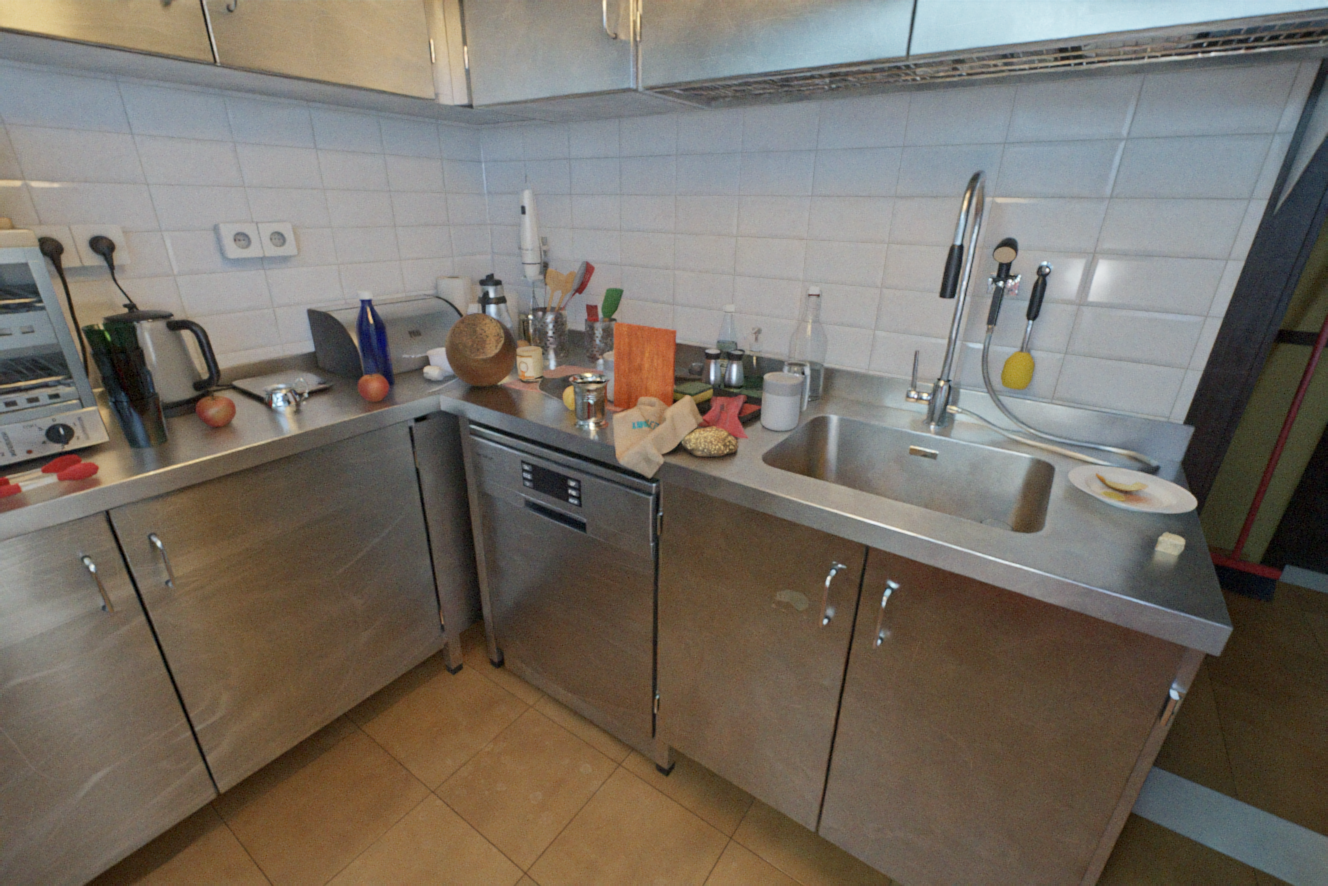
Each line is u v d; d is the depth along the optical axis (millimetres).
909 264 1368
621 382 1397
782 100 1394
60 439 1080
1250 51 955
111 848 1158
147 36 1065
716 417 1313
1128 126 1087
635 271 1817
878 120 1314
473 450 1539
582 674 1575
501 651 1867
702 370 1679
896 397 1454
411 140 1826
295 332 1681
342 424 1326
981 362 1280
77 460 1065
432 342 1755
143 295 1389
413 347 1706
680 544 1215
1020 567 825
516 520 1532
